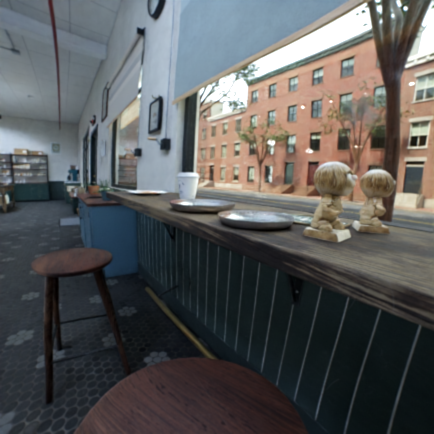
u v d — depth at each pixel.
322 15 0.550
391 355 0.505
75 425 0.744
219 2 0.902
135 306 1.603
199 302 1.278
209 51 0.986
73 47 3.005
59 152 8.369
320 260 0.260
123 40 2.407
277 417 0.298
